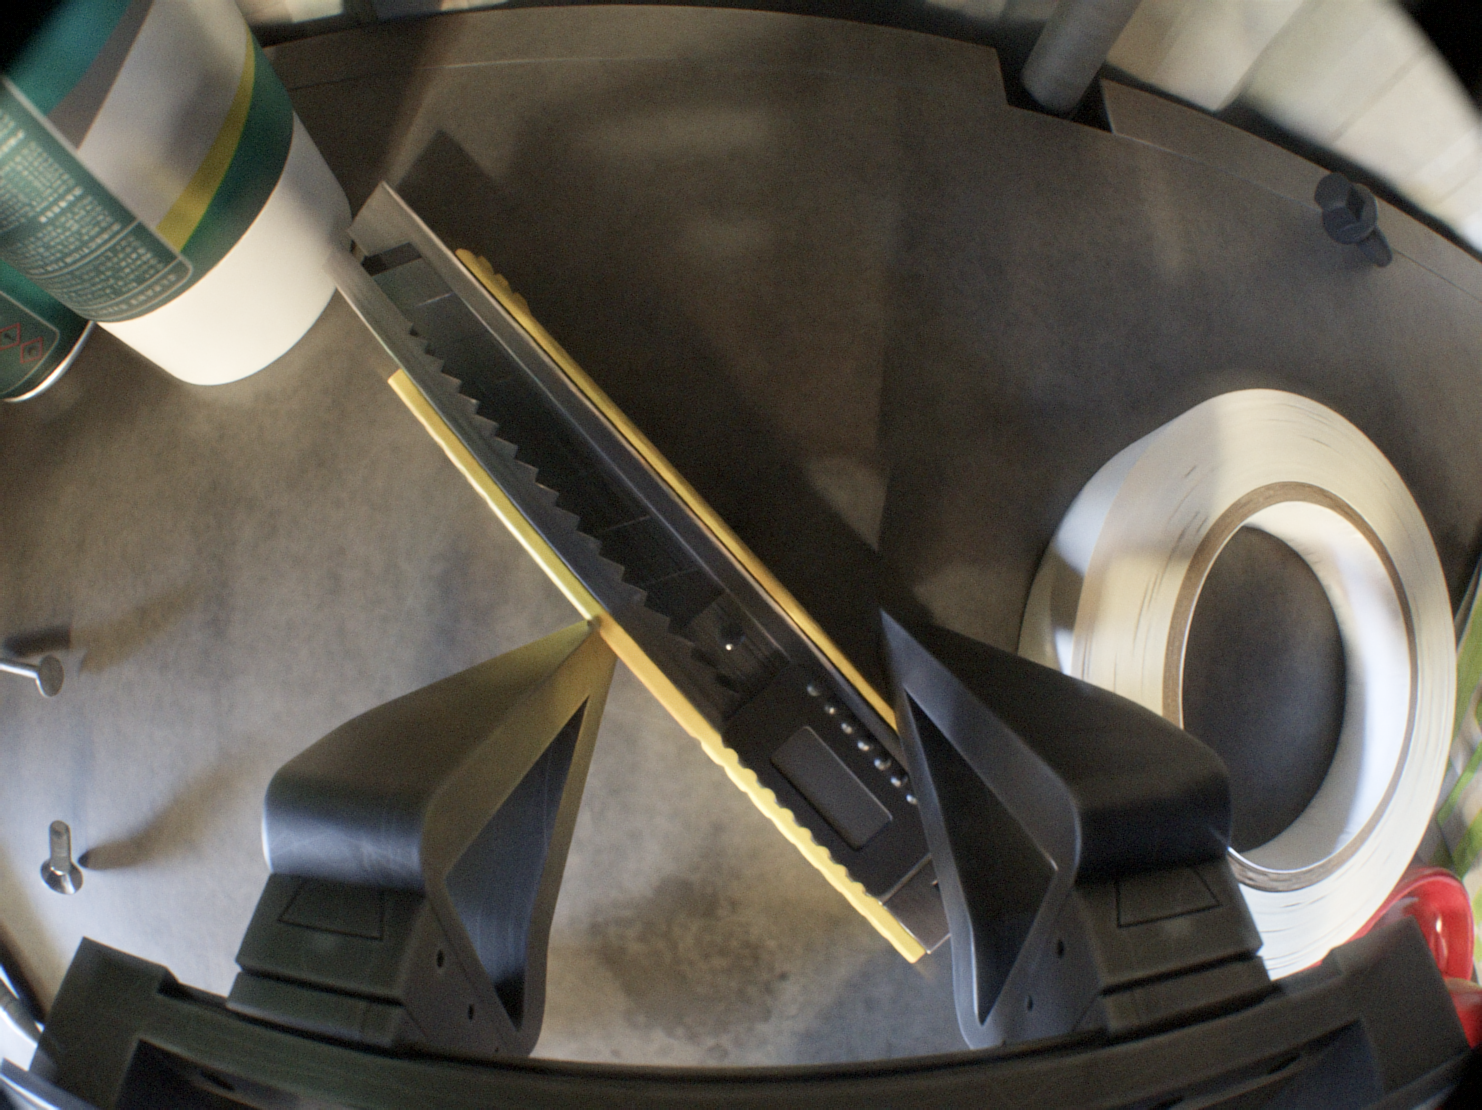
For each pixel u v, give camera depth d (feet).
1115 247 0.558
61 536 0.483
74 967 0.185
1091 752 0.254
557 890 0.372
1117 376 0.541
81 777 0.459
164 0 0.213
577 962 0.469
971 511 0.520
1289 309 0.565
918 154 0.558
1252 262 0.568
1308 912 0.411
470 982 0.262
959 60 0.577
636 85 0.555
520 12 0.564
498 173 0.538
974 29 0.672
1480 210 0.623
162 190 0.296
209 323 0.418
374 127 0.541
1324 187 0.547
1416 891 0.474
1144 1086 0.167
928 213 0.550
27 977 0.425
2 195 0.210
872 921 0.435
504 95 0.549
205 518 0.493
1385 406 0.561
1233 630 0.520
